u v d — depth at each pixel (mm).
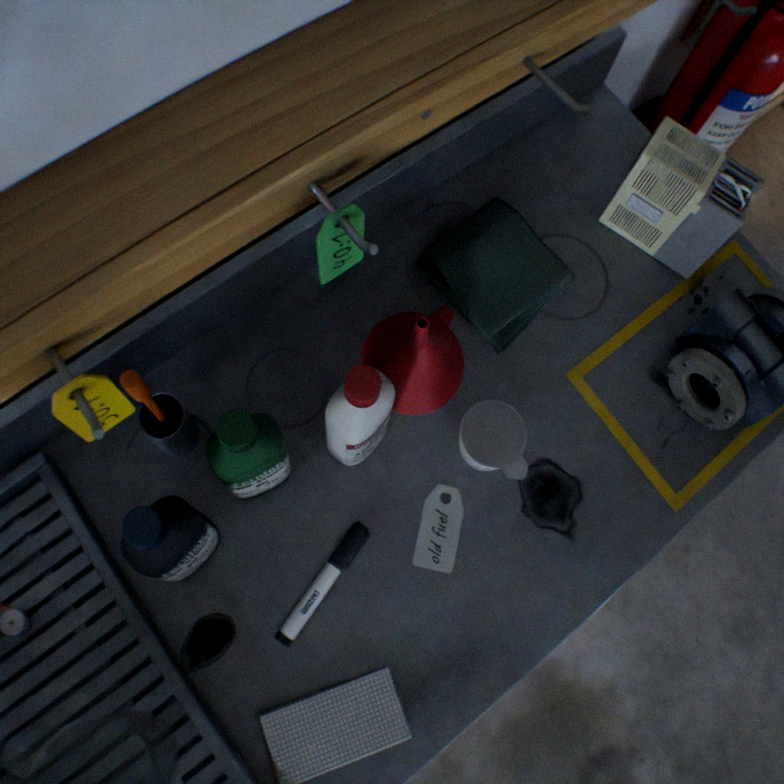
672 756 1507
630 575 711
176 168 462
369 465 717
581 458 742
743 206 710
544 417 752
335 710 627
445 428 737
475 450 685
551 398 759
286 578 675
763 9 874
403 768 635
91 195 450
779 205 1985
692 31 1062
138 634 618
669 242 788
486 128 780
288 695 644
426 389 719
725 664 1579
